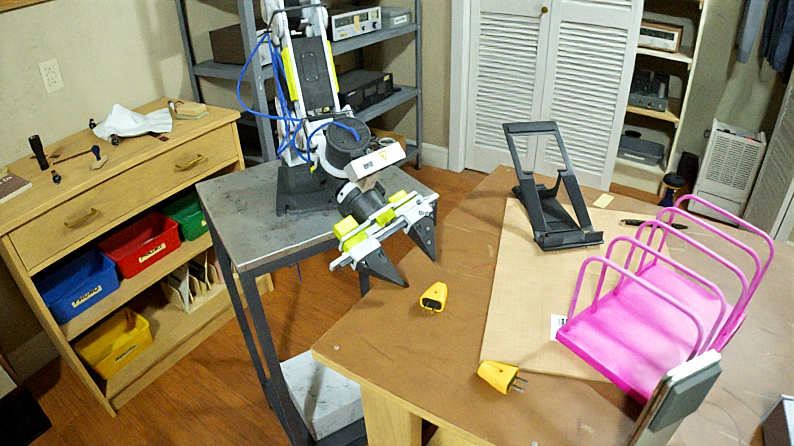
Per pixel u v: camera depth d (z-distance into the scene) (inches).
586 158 95.71
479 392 20.73
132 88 65.30
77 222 44.28
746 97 92.87
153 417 55.97
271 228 33.10
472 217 33.39
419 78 102.45
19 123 51.65
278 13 25.69
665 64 100.87
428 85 106.33
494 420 19.41
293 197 36.04
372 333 24.14
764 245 29.07
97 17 56.56
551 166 100.90
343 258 25.02
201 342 67.86
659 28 85.19
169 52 68.81
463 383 21.22
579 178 98.39
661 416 14.21
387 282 27.61
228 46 67.49
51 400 56.77
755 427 17.42
